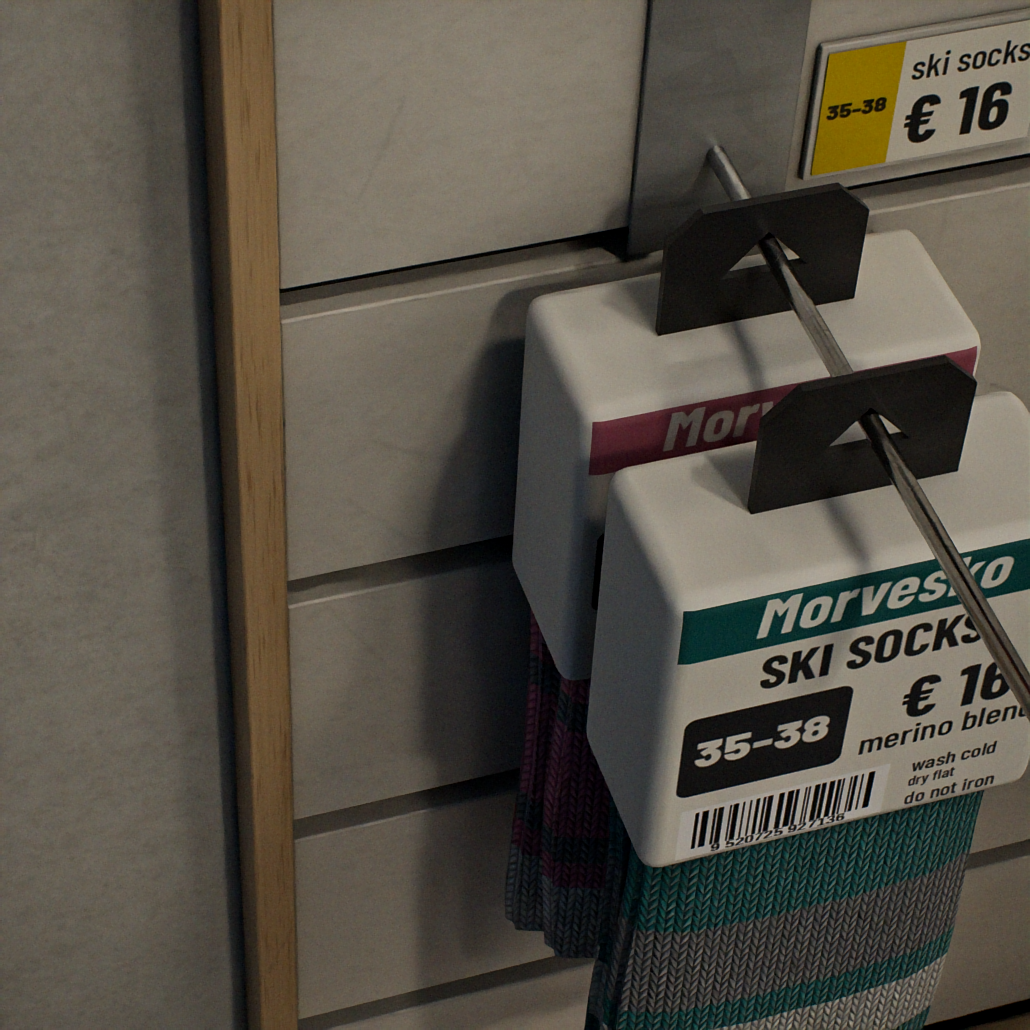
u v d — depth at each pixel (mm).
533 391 662
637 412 629
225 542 725
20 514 698
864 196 695
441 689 770
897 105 663
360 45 604
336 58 604
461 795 812
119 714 764
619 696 640
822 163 669
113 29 604
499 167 641
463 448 704
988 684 640
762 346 643
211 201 639
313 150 620
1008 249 716
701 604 588
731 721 619
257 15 586
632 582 611
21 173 624
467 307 669
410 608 741
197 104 625
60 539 709
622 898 689
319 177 626
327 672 749
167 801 797
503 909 855
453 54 614
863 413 593
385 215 640
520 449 684
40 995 844
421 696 769
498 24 612
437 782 799
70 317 658
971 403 602
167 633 747
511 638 764
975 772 665
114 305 659
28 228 635
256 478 684
